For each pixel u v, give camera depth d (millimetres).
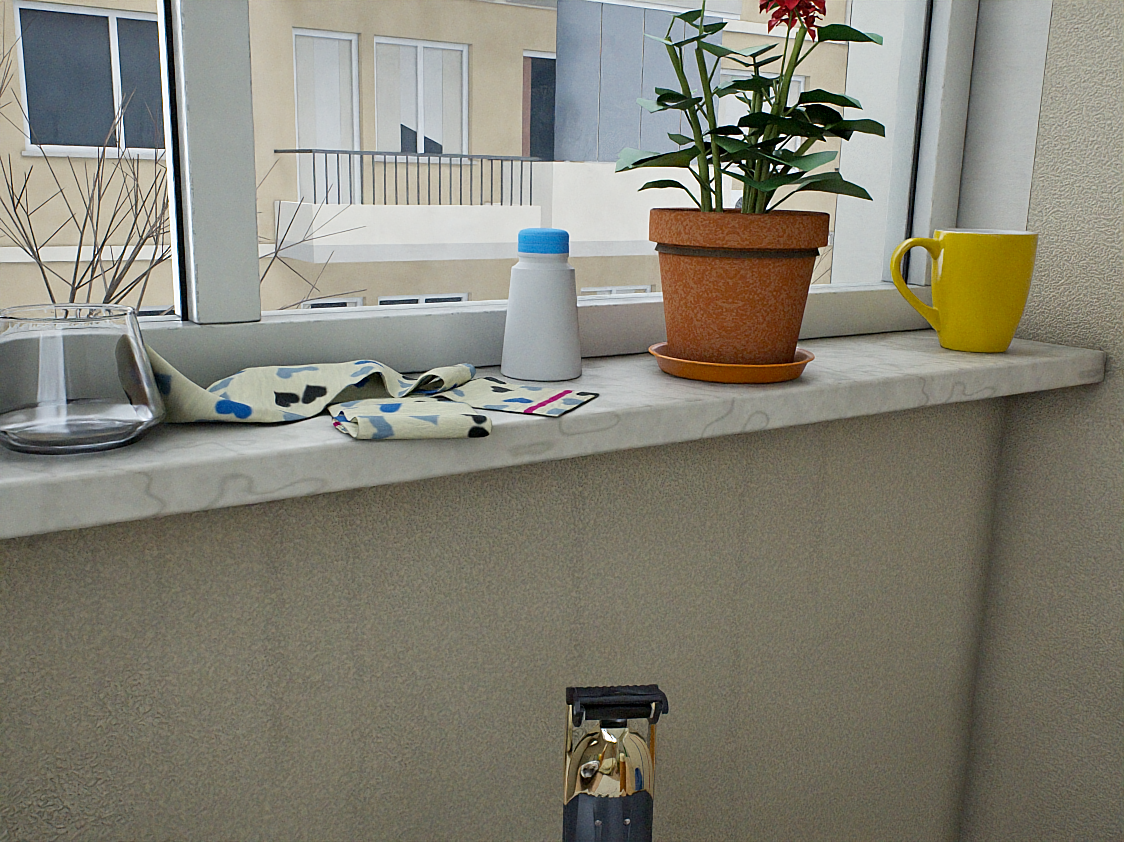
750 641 982
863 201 1252
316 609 740
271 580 719
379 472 635
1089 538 1064
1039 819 1143
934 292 1014
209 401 635
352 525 743
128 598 670
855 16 1236
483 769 844
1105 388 1036
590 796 686
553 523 836
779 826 1054
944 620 1137
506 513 811
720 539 937
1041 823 1141
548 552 839
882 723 1112
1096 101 1016
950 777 1198
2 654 636
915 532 1082
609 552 872
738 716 992
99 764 680
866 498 1032
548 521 833
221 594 702
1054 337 1073
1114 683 1059
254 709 730
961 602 1147
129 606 671
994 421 1118
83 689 666
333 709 762
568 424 703
